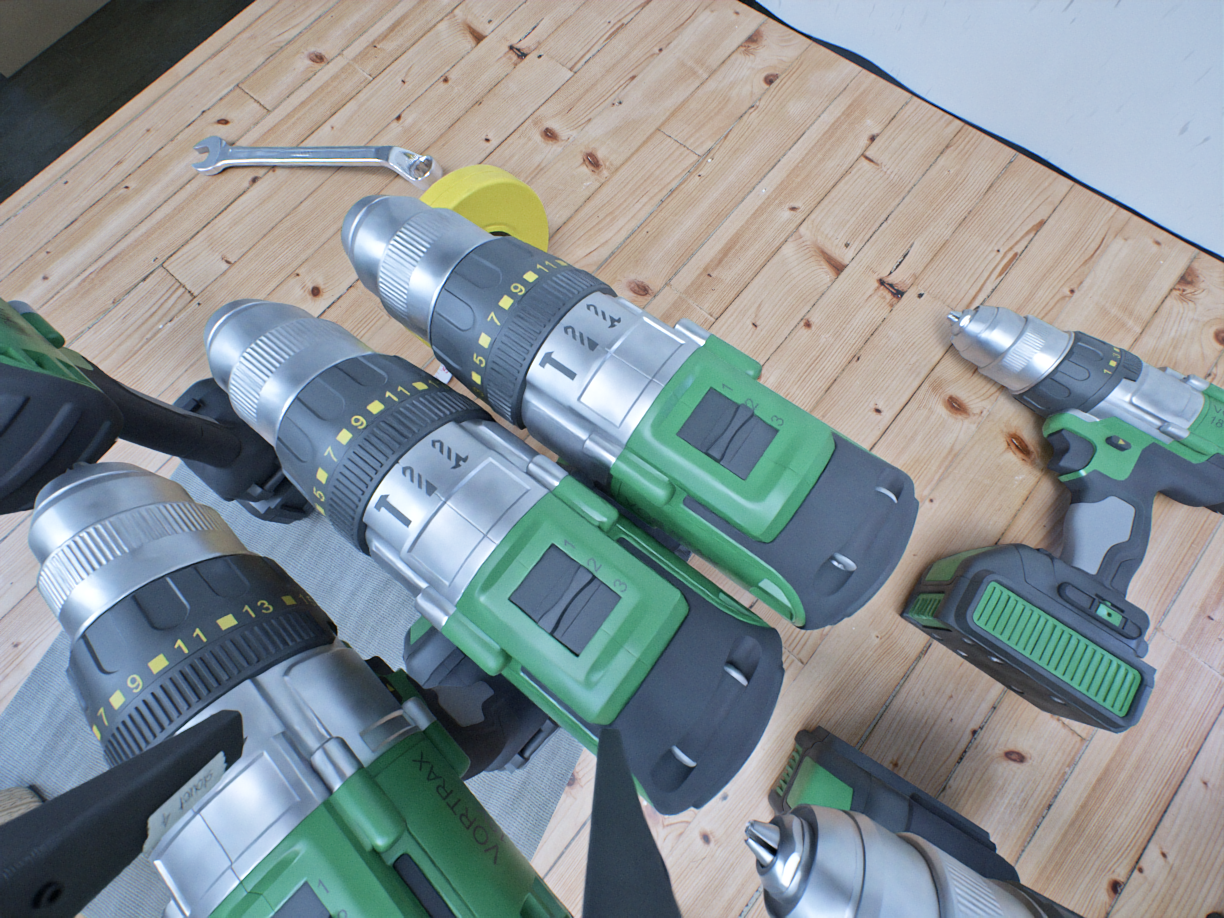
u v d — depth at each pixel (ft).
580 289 0.479
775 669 0.396
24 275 1.416
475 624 0.388
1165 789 0.972
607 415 0.438
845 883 0.376
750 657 0.390
